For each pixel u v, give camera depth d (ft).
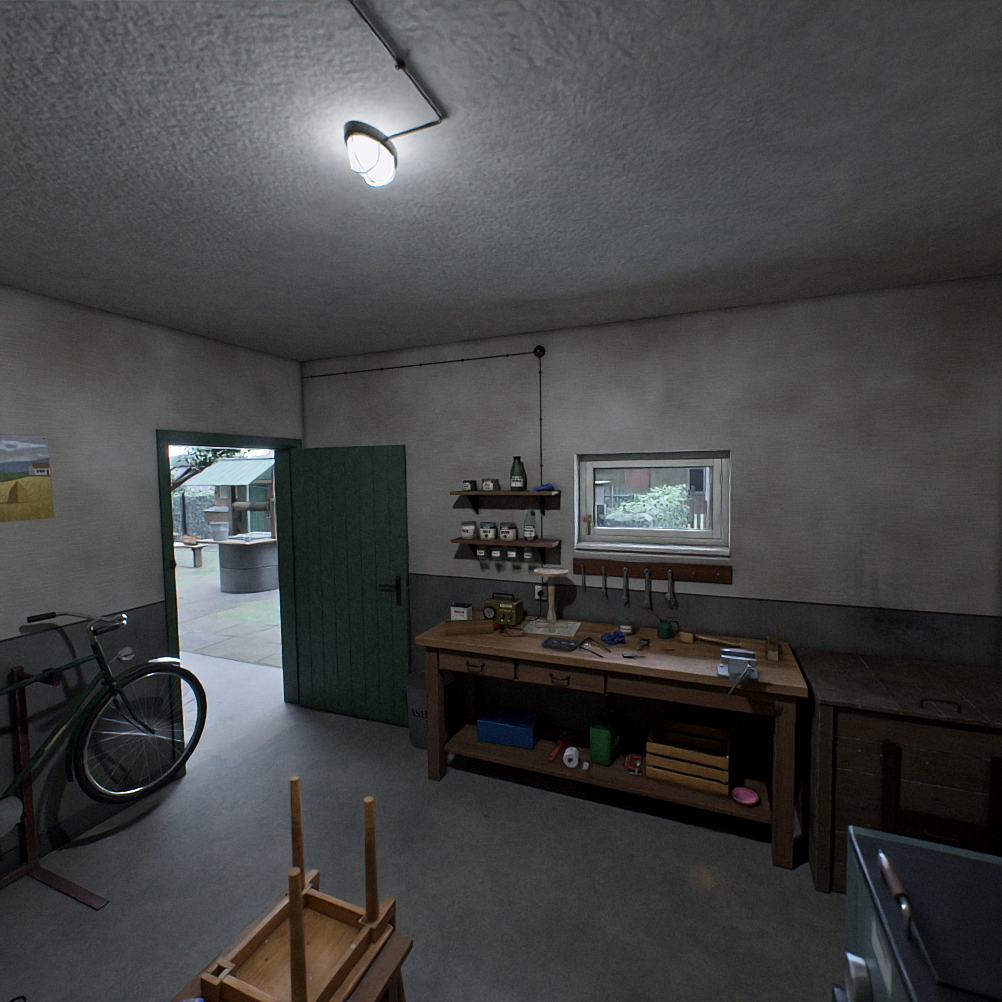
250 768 10.622
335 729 12.185
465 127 4.360
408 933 6.765
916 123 4.398
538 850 8.206
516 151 4.698
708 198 5.571
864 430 8.695
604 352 10.295
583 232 6.324
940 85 3.961
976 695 7.184
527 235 6.381
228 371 11.320
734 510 9.546
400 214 5.813
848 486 8.831
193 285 7.885
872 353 8.588
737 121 4.337
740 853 8.076
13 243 6.382
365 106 4.091
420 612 12.346
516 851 8.192
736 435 9.458
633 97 4.038
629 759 9.576
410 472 12.221
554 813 9.084
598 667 8.549
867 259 7.290
